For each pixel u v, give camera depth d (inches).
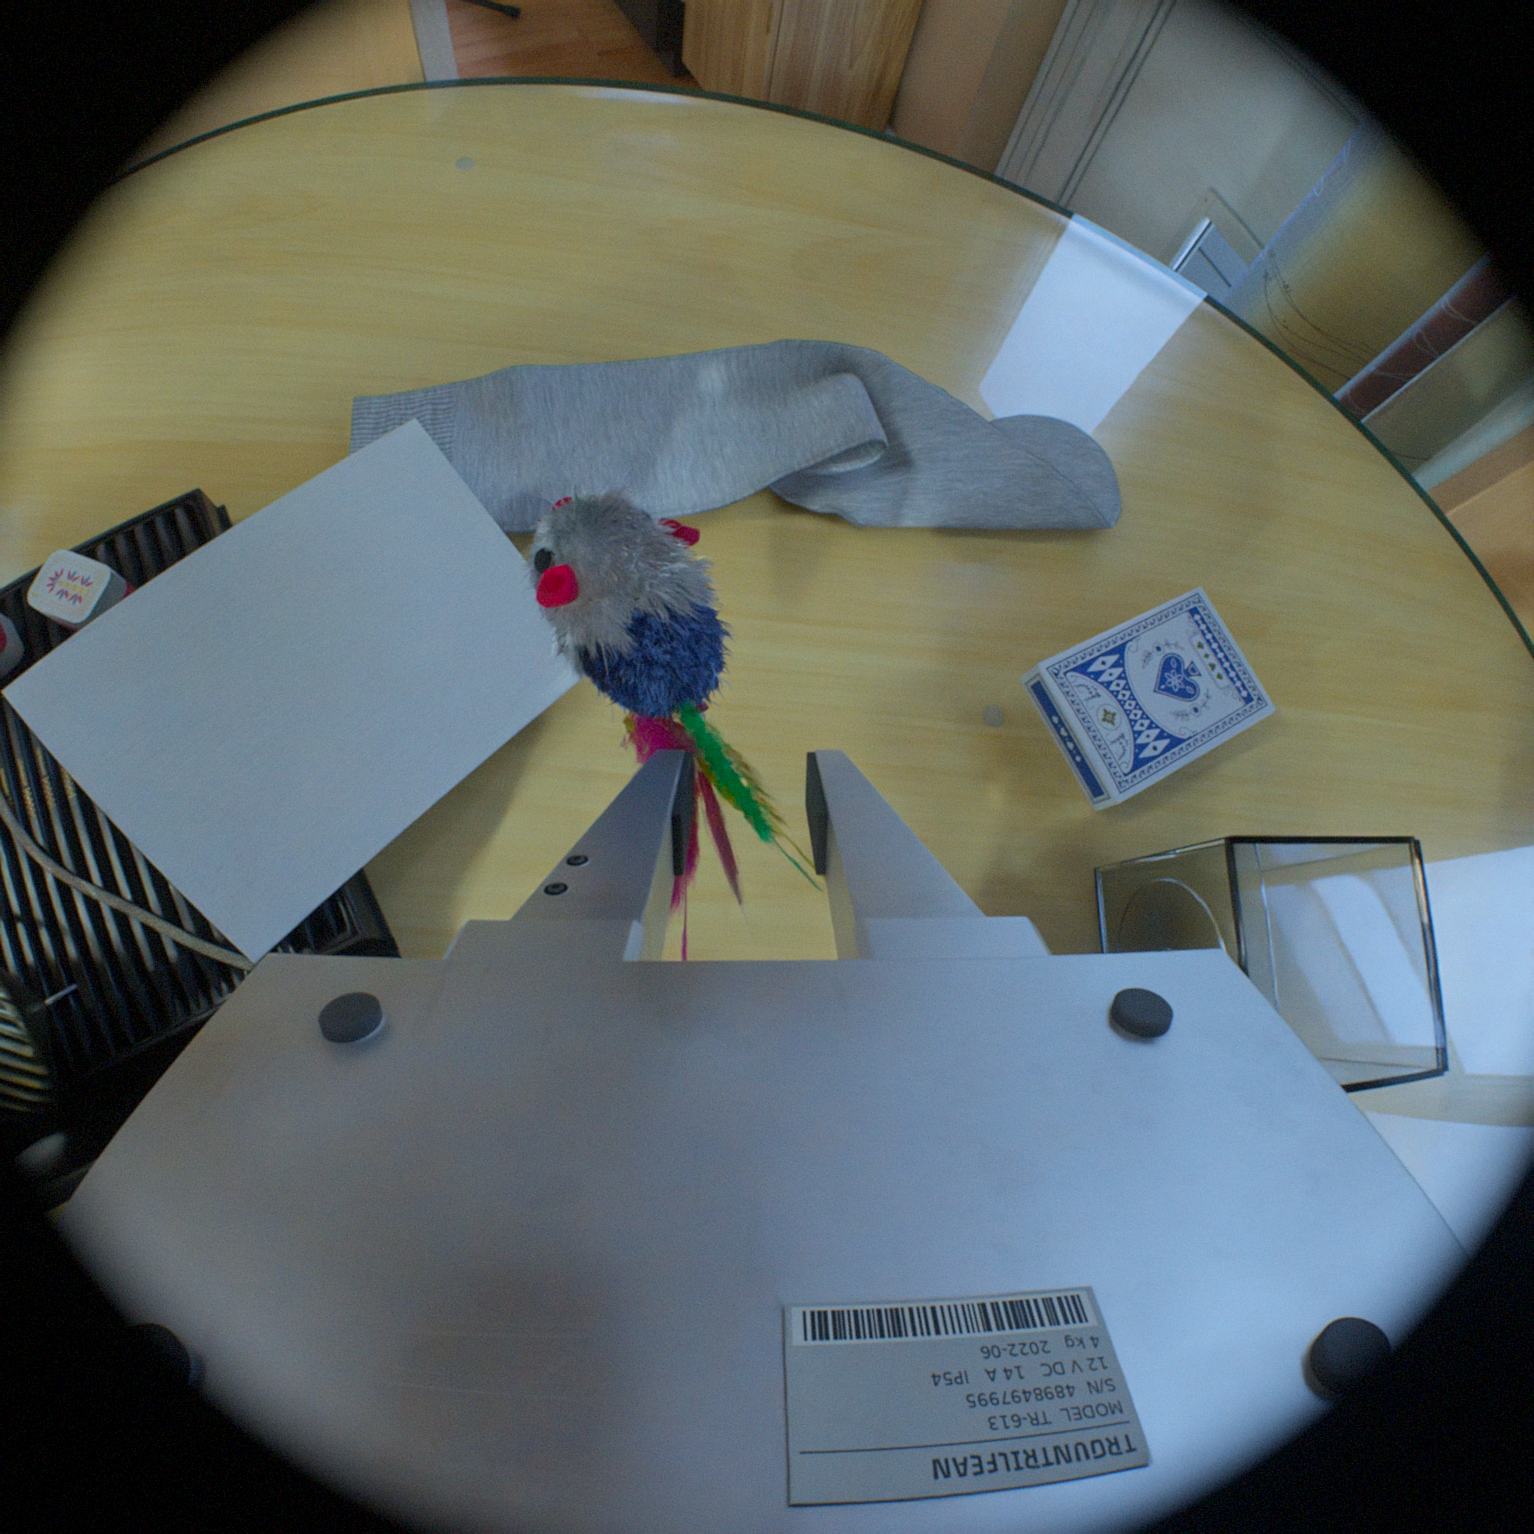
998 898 11.19
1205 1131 2.40
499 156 14.01
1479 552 17.23
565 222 13.69
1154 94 41.13
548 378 11.83
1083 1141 2.39
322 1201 2.11
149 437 11.31
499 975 3.16
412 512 9.62
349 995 2.90
